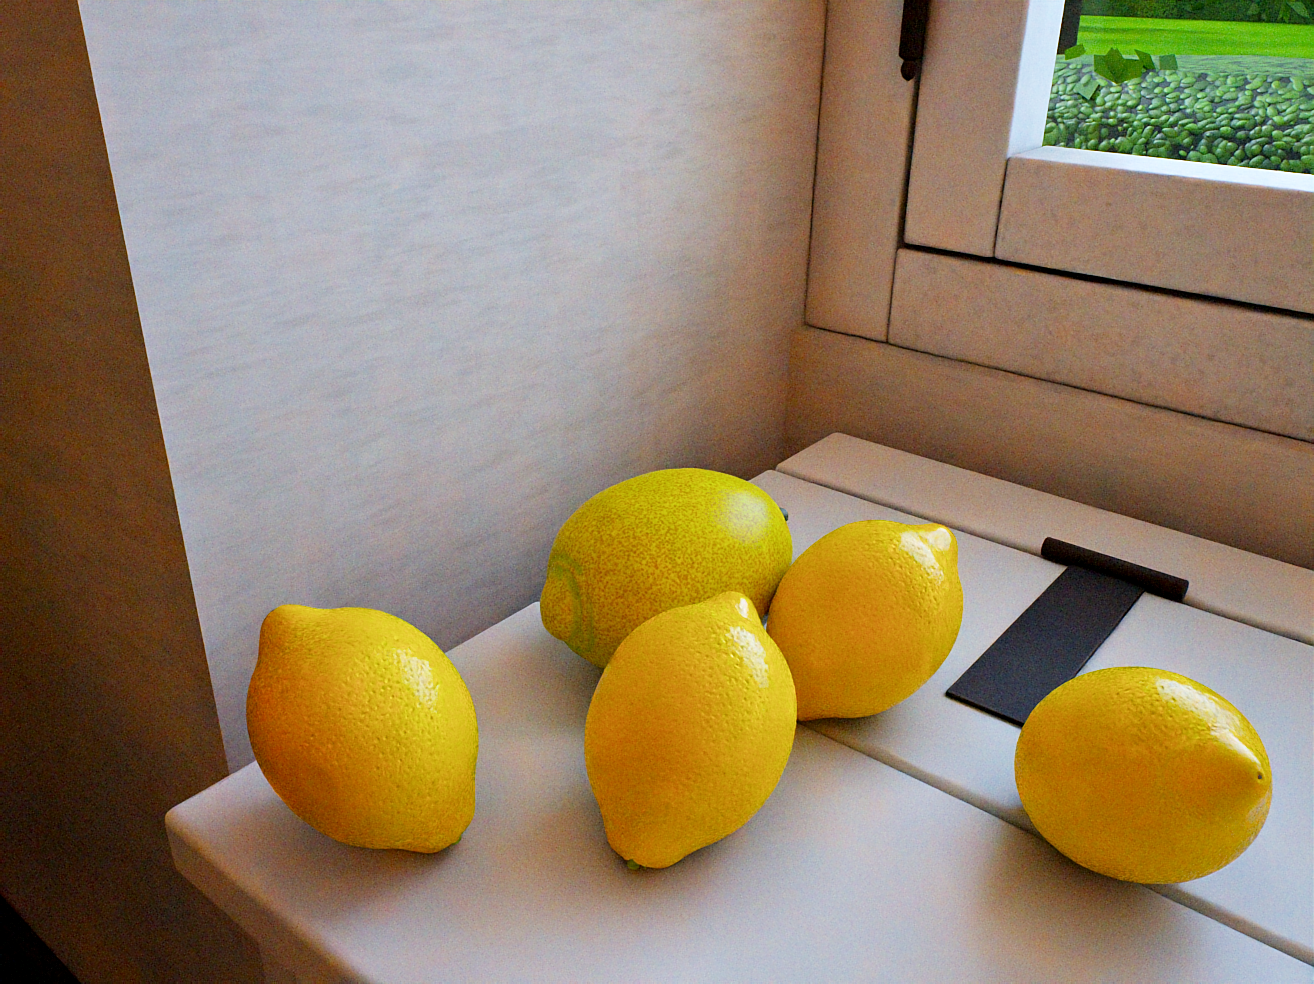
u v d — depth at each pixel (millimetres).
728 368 610
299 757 290
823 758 365
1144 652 423
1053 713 309
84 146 329
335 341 402
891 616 353
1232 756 276
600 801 315
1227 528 530
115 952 613
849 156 603
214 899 333
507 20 422
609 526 374
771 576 384
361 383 417
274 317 380
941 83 558
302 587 422
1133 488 552
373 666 297
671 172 524
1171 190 507
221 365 369
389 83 389
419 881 315
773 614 375
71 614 474
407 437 442
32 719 564
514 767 359
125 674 456
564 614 372
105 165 325
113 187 326
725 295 588
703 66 520
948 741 374
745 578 376
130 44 318
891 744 372
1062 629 434
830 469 571
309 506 414
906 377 613
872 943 297
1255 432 518
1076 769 293
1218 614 455
